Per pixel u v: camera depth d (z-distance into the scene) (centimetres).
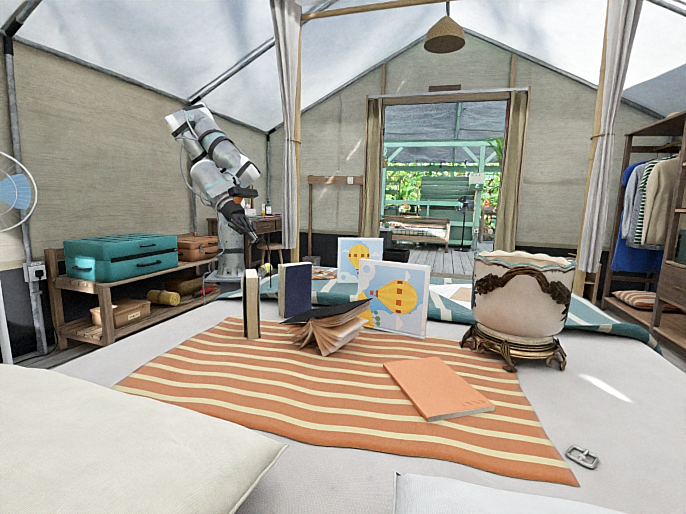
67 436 35.0
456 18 339.0
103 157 226.4
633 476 47.5
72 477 29.9
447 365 78.9
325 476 47.3
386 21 305.7
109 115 227.6
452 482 35.4
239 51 264.6
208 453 37.3
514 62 333.3
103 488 29.6
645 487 45.5
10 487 27.9
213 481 34.5
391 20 307.4
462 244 690.5
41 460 31.2
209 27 226.2
